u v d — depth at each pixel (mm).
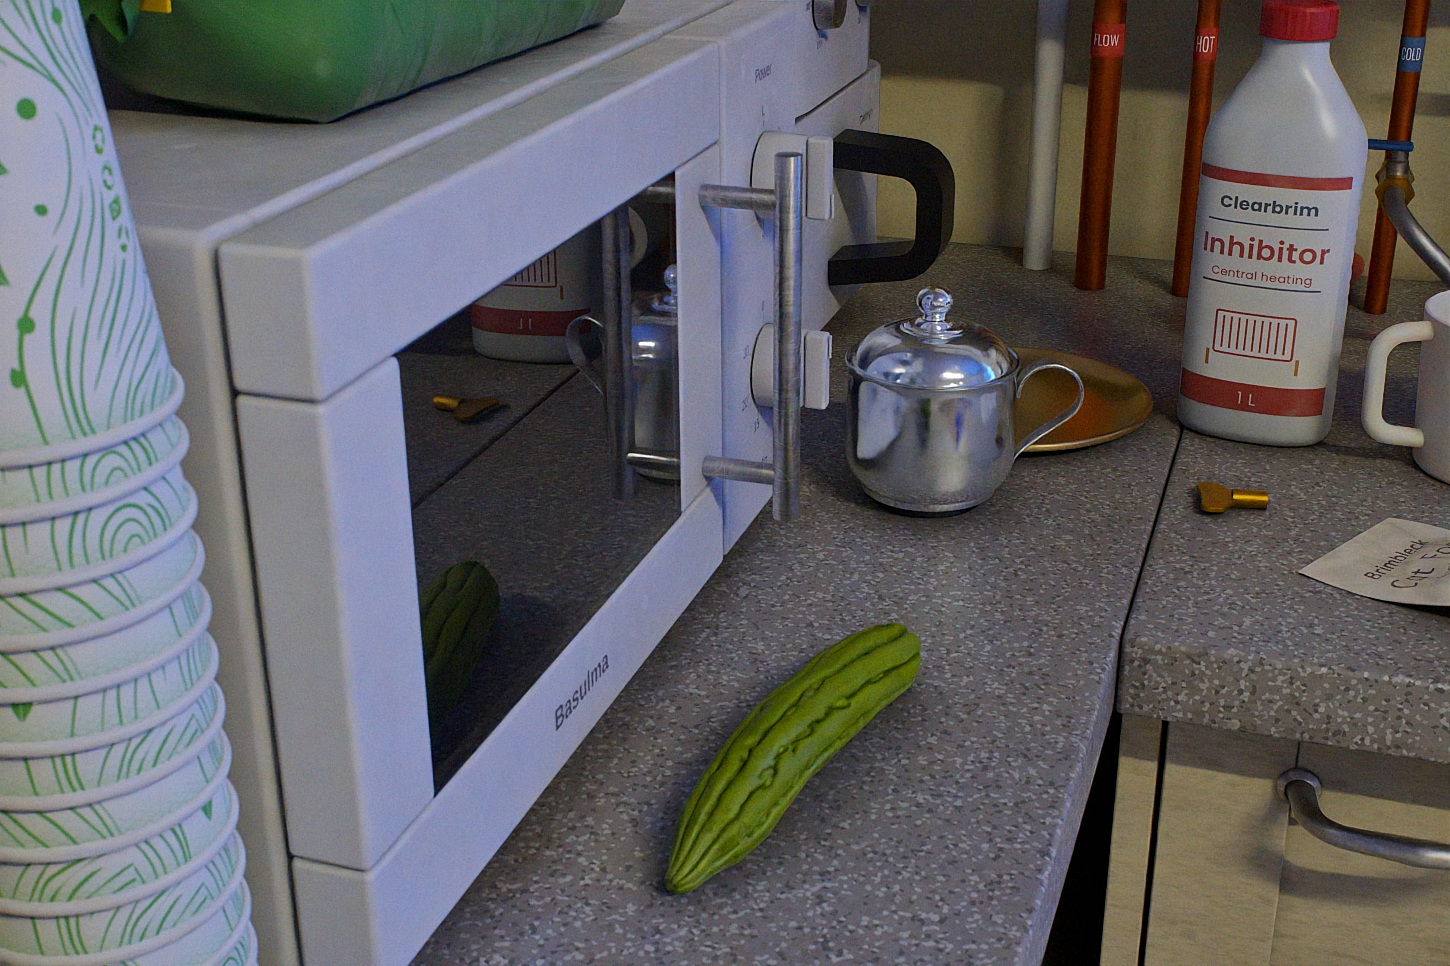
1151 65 1327
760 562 896
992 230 1412
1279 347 1002
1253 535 921
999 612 846
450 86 670
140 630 465
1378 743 801
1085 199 1280
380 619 540
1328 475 991
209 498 519
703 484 819
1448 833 850
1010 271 1346
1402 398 1099
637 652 762
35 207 419
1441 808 847
